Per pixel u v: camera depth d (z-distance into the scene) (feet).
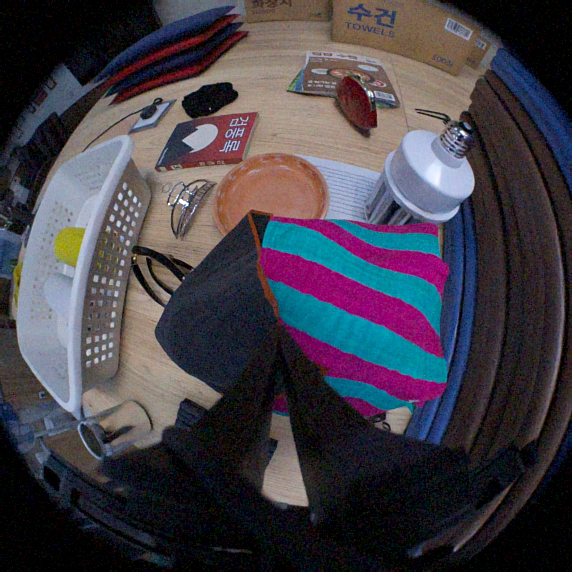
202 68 1.185
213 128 1.036
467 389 0.538
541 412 0.191
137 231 0.969
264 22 1.586
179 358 0.499
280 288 0.524
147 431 0.794
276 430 0.837
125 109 1.295
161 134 1.135
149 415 0.862
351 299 0.437
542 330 0.274
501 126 0.362
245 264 0.637
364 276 0.470
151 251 0.780
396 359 0.412
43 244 0.781
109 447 0.500
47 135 2.241
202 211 1.003
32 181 3.332
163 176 1.061
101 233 0.684
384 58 1.230
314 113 1.078
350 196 0.976
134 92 1.249
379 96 1.032
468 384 0.543
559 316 0.220
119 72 0.877
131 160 0.755
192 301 0.533
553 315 0.241
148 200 0.999
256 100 1.126
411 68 1.200
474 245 0.670
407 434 0.766
